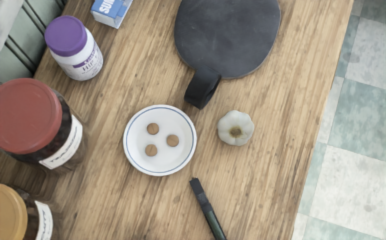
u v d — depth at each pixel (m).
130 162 0.668
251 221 0.639
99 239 0.640
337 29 0.713
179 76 0.701
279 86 0.691
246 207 0.645
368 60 1.553
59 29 0.624
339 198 1.434
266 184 0.653
